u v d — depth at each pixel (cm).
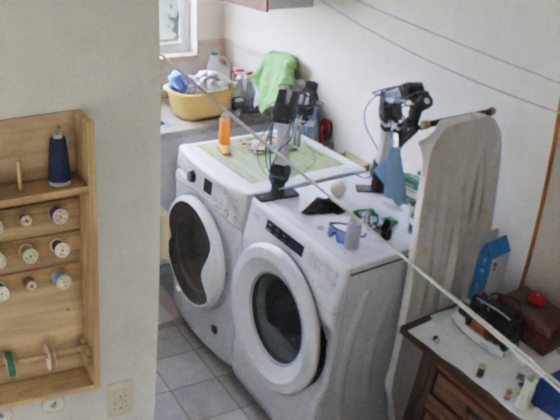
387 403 256.7
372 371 244.8
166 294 386.3
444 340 204.1
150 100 141.2
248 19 410.0
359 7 304.6
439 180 213.6
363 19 303.3
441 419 197.4
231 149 335.5
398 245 230.7
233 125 392.2
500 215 231.6
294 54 367.3
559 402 160.8
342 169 300.9
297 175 298.7
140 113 141.6
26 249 138.4
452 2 243.3
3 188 135.6
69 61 133.9
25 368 154.2
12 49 130.2
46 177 139.6
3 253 141.5
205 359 326.9
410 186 257.2
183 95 389.5
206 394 301.4
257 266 271.2
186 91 398.6
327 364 235.7
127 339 160.1
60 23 131.0
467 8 235.5
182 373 318.3
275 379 261.4
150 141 144.3
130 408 167.6
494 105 229.2
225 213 298.1
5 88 132.3
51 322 151.7
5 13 127.6
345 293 223.7
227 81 401.5
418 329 212.8
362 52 308.4
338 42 326.0
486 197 224.5
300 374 240.9
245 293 284.7
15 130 134.8
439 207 217.7
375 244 233.4
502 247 210.2
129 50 136.5
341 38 323.0
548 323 184.5
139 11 134.4
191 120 398.4
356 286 224.5
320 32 339.8
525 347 190.3
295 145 334.5
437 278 226.5
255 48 407.7
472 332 200.2
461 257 228.9
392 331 240.0
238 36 425.6
